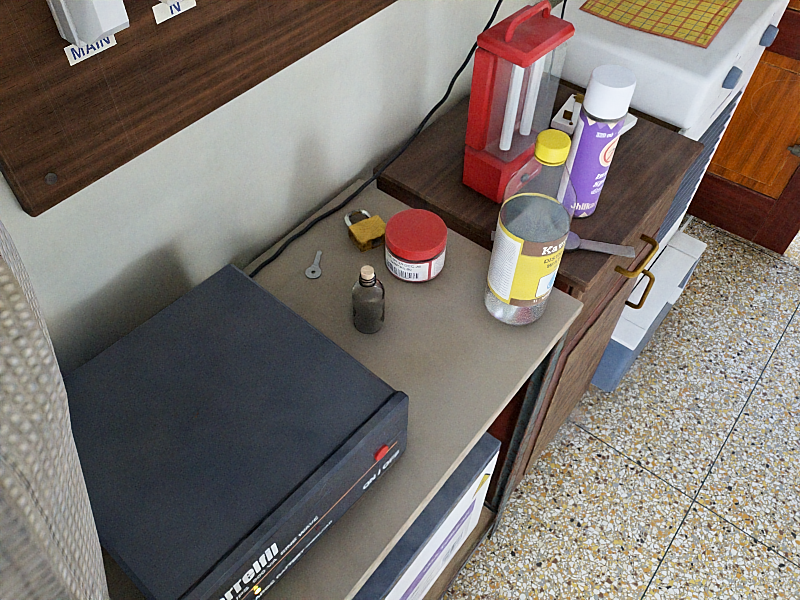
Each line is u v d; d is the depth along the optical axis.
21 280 0.174
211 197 0.804
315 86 0.855
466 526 1.299
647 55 1.101
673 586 1.431
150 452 0.600
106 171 0.643
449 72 1.111
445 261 0.909
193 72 0.667
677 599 1.415
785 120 1.790
